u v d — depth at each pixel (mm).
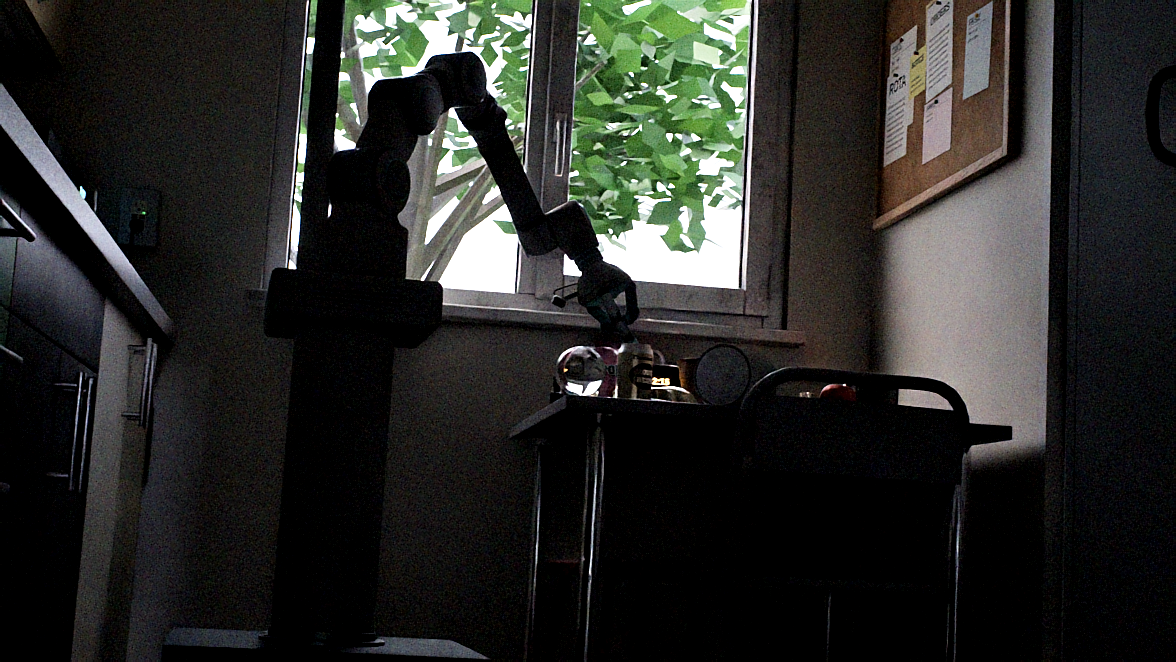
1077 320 1713
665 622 3649
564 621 3617
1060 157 2879
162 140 3620
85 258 2463
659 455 3694
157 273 3582
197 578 3515
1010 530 2940
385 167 2764
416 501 3603
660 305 3743
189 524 3526
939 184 3362
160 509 3521
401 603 3571
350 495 2671
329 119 2987
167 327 3395
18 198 1972
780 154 3852
